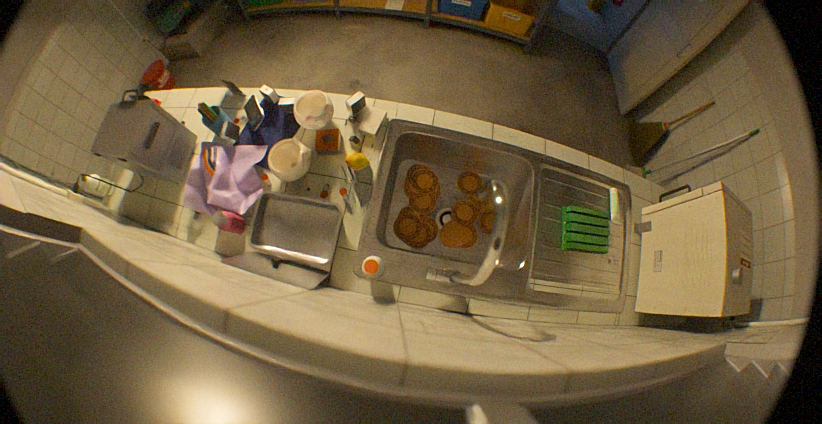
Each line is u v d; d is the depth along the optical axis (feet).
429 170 3.306
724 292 1.051
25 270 0.307
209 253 2.290
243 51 6.366
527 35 5.872
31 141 1.871
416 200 3.258
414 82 6.060
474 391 0.800
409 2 6.029
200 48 6.204
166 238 2.175
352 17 6.560
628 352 1.033
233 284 1.304
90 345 0.353
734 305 1.011
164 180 2.615
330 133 2.636
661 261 2.091
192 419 0.365
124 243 1.113
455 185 3.342
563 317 2.428
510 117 5.911
